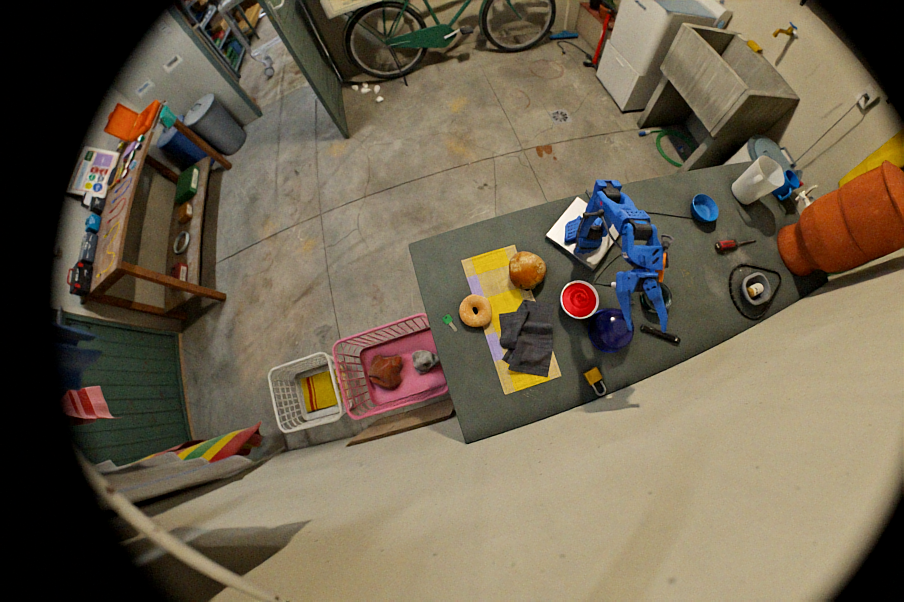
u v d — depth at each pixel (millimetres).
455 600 165
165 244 1502
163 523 343
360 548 268
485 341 699
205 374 1492
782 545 101
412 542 267
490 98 1900
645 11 1158
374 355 1525
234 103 1680
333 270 1630
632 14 1258
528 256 680
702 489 199
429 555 236
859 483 96
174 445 1215
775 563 93
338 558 248
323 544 285
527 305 712
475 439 652
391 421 1309
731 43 1093
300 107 1937
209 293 1449
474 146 1802
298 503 465
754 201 789
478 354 693
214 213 1742
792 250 698
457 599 166
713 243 754
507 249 745
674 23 1107
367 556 249
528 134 1824
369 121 1869
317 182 1763
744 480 180
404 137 1827
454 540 256
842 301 457
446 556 229
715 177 804
